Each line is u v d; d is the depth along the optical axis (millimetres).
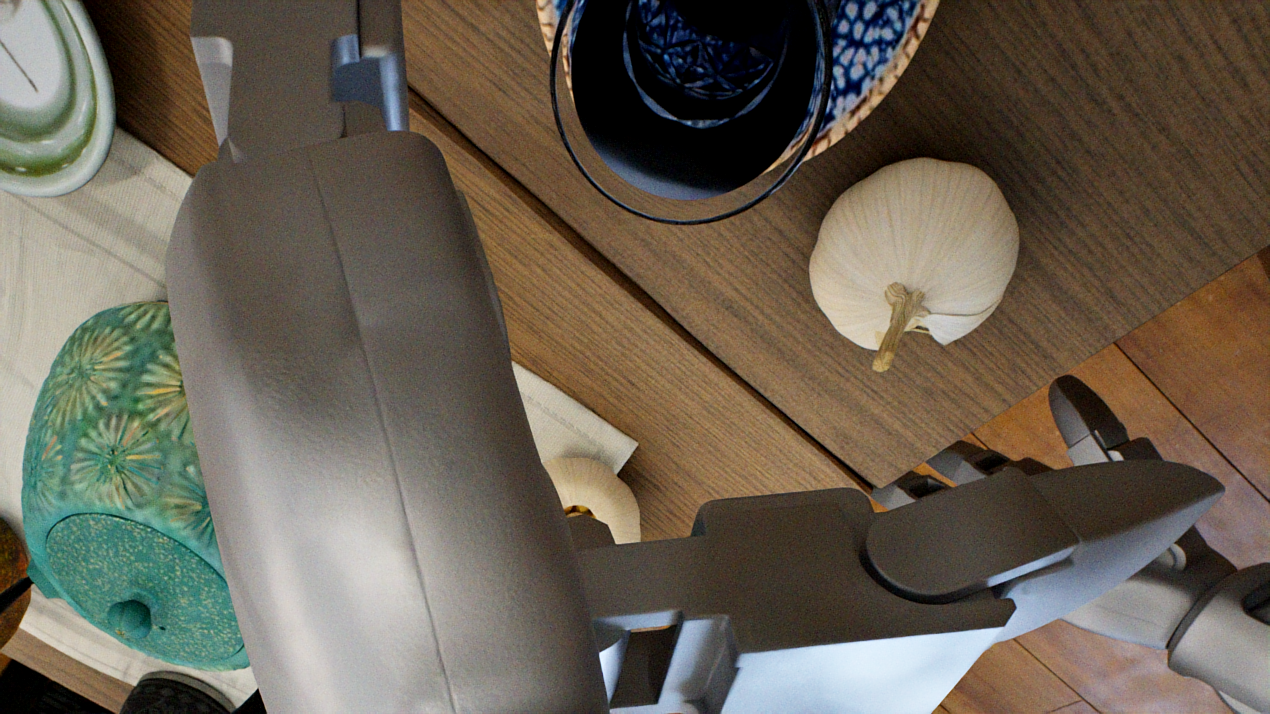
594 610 123
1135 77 287
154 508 374
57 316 457
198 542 381
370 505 102
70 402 386
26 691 2104
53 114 367
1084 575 135
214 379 107
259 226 110
